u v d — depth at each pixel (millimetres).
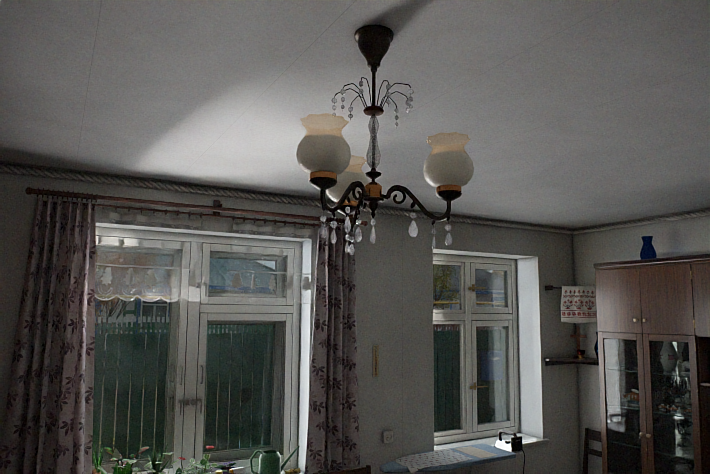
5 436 2508
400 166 2747
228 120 2093
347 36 1437
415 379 3803
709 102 1842
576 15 1314
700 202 3549
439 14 1323
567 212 3974
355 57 1558
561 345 4559
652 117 2000
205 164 2739
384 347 3709
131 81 1729
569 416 4516
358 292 3657
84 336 2691
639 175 2864
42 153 2550
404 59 1568
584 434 4511
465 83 1729
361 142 2358
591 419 4464
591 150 2430
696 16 1300
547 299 4536
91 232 2834
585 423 4512
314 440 3287
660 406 3649
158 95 1845
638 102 1859
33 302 2644
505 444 3794
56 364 2659
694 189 3172
